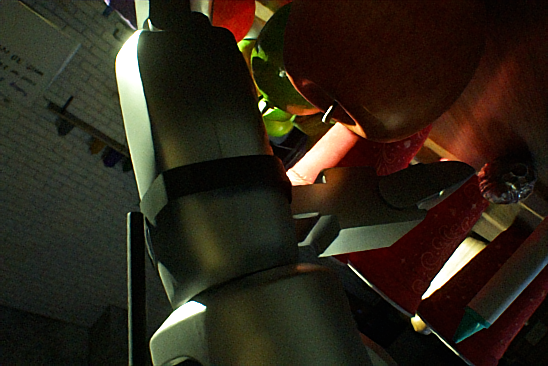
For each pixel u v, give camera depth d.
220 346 0.074
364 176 0.127
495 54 0.124
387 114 0.100
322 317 0.080
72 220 2.919
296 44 0.103
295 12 0.103
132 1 0.629
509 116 0.152
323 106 0.131
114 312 3.361
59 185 2.755
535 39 0.105
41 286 3.045
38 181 2.679
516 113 0.146
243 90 0.096
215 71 0.095
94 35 2.430
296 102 0.182
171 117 0.086
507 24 0.108
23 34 2.250
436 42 0.089
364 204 0.120
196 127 0.087
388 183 0.128
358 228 0.115
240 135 0.091
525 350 3.049
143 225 0.084
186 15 0.106
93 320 3.415
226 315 0.076
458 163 0.147
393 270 0.243
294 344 0.074
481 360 0.255
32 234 2.826
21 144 2.526
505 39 0.114
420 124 0.107
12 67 2.299
